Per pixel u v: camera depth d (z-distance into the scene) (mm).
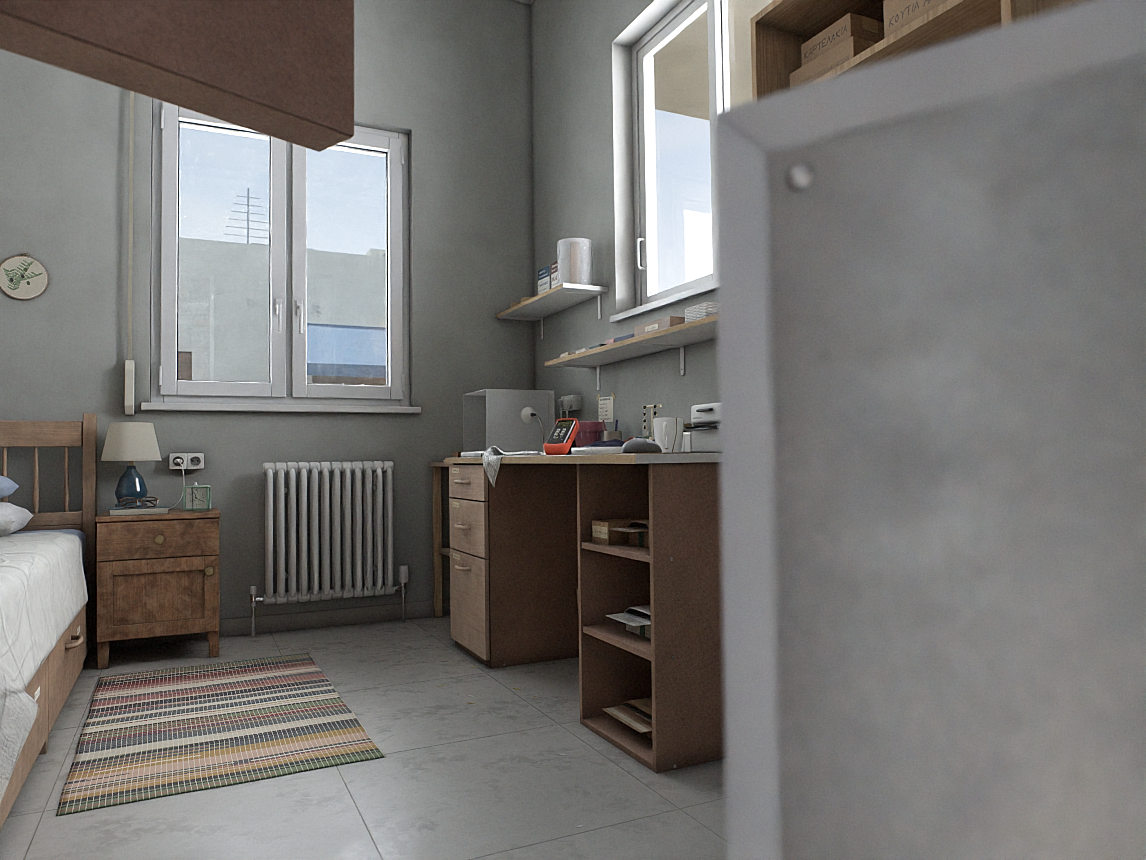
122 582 2853
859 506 250
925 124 239
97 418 3171
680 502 1891
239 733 2132
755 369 272
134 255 3247
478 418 3729
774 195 269
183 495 3095
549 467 2905
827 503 256
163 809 1673
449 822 1603
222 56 819
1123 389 208
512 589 2826
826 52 1816
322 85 912
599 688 2210
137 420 3233
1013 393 224
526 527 2858
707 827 1567
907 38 1564
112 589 2832
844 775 251
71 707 2382
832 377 256
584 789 1756
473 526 2897
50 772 1878
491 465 2651
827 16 1935
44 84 3125
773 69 1979
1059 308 217
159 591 2904
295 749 2010
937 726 234
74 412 3137
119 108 3239
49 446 3015
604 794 1729
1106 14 211
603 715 2212
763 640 268
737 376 276
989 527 227
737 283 276
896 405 243
